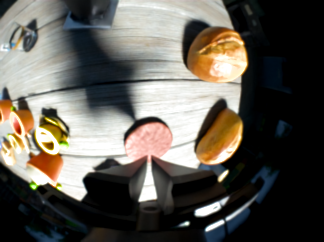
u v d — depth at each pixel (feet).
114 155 0.551
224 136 0.373
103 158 0.534
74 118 0.459
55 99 0.425
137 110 0.480
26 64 0.347
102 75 0.426
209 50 0.278
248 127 5.007
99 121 0.475
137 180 0.169
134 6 0.357
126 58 0.418
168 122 0.513
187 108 0.507
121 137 0.507
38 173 0.265
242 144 5.600
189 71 0.458
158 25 0.387
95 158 0.530
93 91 0.439
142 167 0.219
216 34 0.227
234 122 0.359
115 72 0.429
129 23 0.376
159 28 0.392
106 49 0.399
